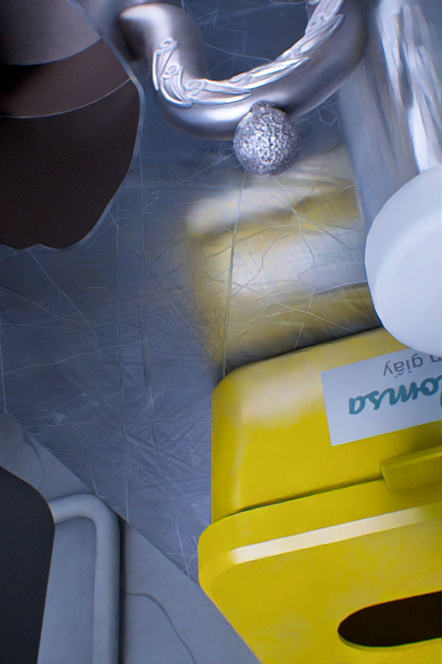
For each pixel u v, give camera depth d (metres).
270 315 0.285
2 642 0.107
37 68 0.212
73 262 0.266
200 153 0.242
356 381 0.275
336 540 0.244
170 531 0.367
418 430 0.258
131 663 0.605
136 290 0.275
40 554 0.118
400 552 0.249
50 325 0.283
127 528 0.671
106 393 0.307
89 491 0.708
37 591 0.115
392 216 0.172
